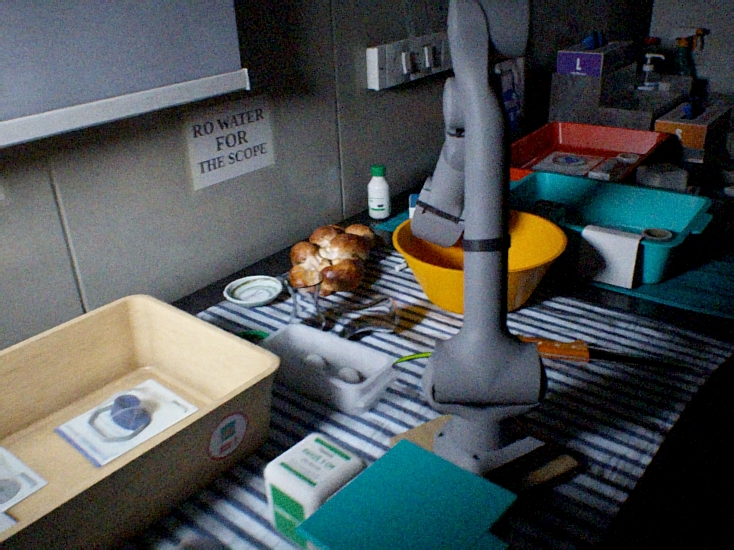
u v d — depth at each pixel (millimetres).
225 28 1039
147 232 1094
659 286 1132
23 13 810
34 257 958
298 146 1311
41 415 869
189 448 709
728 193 1485
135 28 925
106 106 914
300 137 1309
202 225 1177
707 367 920
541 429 821
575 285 1151
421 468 610
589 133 1827
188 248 1166
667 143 1777
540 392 709
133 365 959
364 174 1491
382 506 571
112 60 911
